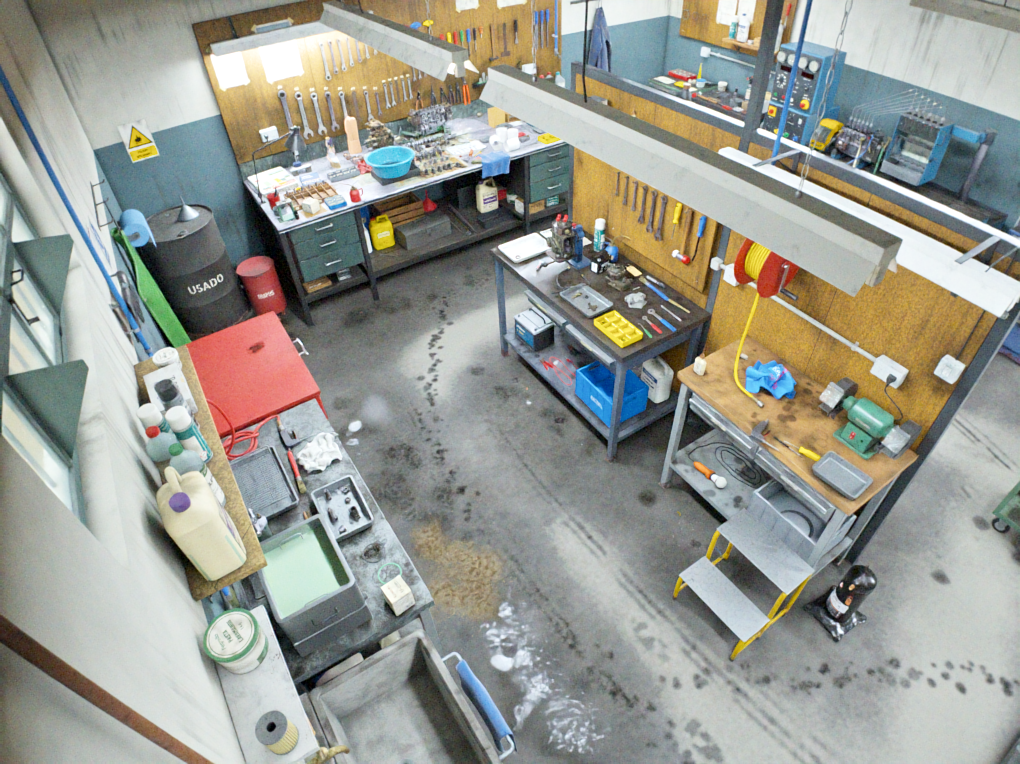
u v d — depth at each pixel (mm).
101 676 792
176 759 897
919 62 4280
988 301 1740
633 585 3092
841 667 2722
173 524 1356
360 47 4645
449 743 2030
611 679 2753
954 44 4015
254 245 5158
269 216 4289
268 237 5187
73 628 780
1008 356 4211
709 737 2545
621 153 1336
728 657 2795
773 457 2619
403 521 3436
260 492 2439
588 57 5885
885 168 4311
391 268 5040
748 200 1112
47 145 2249
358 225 4508
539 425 3927
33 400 1175
